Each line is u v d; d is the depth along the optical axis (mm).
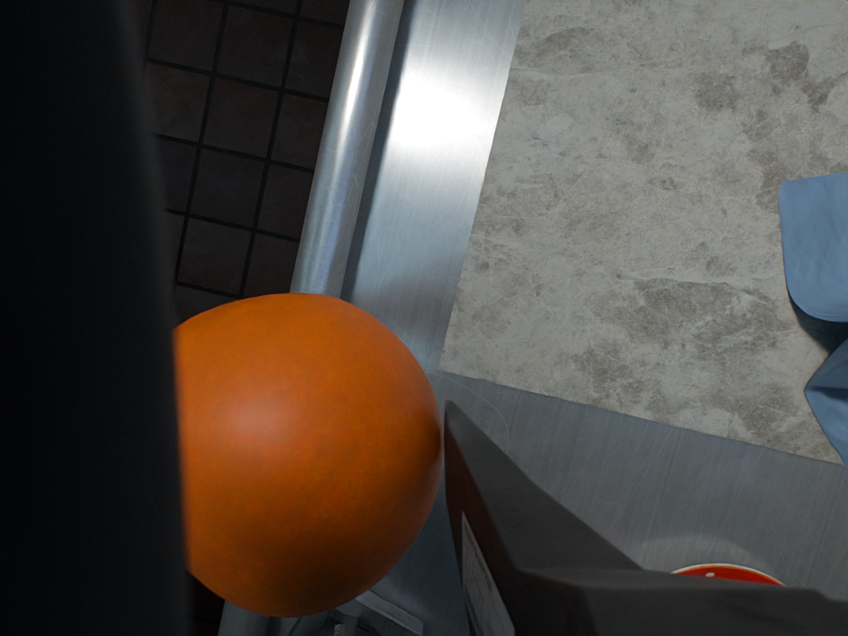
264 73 1241
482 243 391
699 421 395
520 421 404
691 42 373
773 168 378
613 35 375
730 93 375
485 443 103
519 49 378
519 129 383
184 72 1248
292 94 1244
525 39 378
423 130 389
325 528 100
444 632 421
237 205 1270
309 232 350
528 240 389
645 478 404
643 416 397
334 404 103
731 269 385
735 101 375
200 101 1253
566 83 379
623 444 402
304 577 103
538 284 392
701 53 374
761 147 377
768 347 389
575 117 381
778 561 405
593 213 386
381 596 420
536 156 384
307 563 101
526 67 379
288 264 1277
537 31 377
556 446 404
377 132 390
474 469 93
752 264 384
